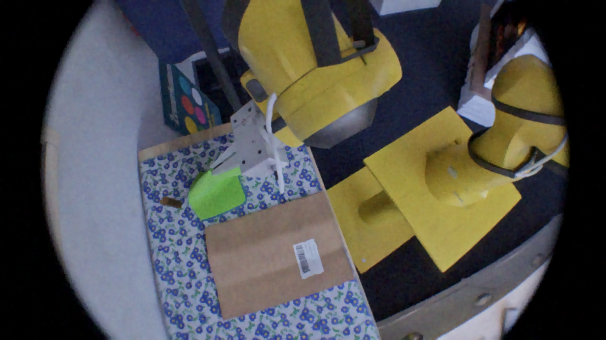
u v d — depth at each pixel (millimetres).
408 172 601
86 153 410
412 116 1526
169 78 989
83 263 320
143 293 446
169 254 509
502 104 304
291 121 212
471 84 1305
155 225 530
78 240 328
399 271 1213
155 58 916
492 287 895
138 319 397
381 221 1071
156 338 422
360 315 474
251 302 471
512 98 285
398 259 1233
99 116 479
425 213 566
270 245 508
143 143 653
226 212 542
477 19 1889
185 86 1132
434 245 541
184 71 1323
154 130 747
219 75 469
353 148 1444
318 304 481
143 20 556
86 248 340
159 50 663
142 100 715
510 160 354
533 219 1299
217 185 554
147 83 784
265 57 189
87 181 393
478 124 1517
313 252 510
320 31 161
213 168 421
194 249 514
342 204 1317
